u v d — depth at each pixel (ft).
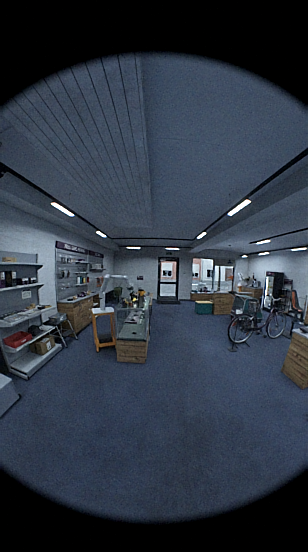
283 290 14.214
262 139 2.214
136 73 0.746
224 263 24.138
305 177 2.556
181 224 11.870
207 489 1.220
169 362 7.324
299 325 10.677
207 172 4.583
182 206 8.222
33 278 6.241
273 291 15.339
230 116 1.818
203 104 1.647
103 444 2.599
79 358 7.042
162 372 6.457
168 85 1.224
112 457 2.219
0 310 4.441
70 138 2.132
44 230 7.373
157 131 2.745
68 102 1.101
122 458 2.232
